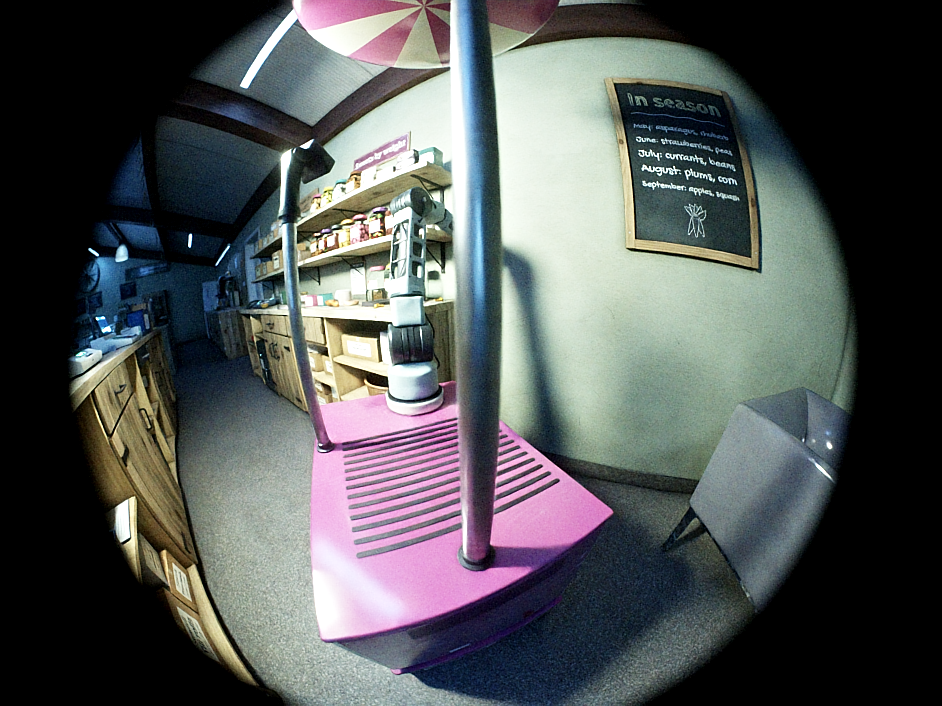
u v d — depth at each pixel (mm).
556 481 459
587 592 588
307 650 336
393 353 697
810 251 320
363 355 1262
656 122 567
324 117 1410
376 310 976
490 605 272
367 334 1301
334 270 1841
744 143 357
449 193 1181
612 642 369
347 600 221
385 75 1028
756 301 579
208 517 709
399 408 735
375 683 287
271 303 2140
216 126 858
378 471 500
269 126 1179
